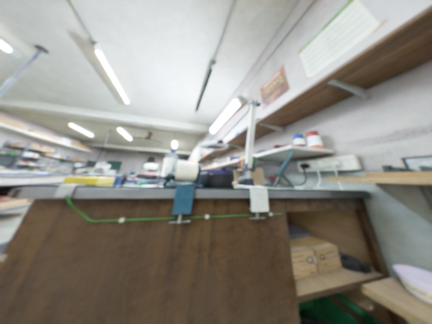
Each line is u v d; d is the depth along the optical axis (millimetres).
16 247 215
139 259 251
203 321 244
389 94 461
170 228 282
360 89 520
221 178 361
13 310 193
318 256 387
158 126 3175
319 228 579
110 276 232
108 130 4075
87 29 1242
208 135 3384
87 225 248
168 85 1975
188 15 1113
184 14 1107
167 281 250
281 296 293
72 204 253
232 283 277
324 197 399
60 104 2634
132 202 280
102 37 1318
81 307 211
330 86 512
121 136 4678
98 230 250
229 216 324
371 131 488
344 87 496
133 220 270
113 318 216
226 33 1240
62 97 2394
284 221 359
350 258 431
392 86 458
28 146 3246
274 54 1188
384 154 447
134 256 250
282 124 872
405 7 463
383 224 422
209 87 1985
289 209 376
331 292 325
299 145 582
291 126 852
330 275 372
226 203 334
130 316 222
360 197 440
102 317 213
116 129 3975
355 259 427
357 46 581
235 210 333
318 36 780
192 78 1818
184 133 4108
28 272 209
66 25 1223
